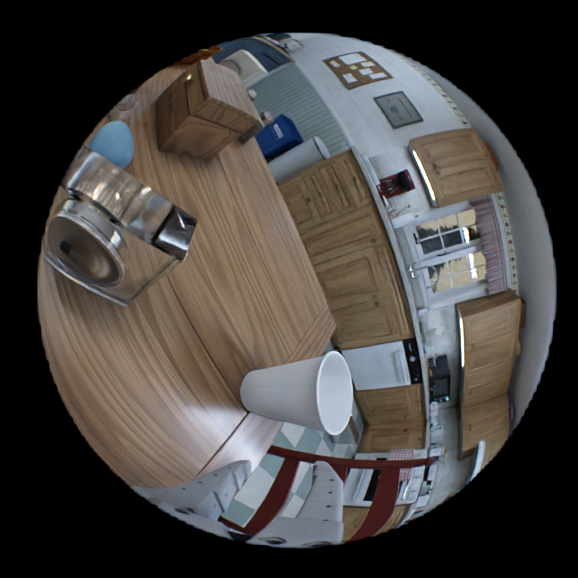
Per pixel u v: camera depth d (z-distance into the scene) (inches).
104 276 4.17
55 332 3.15
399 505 41.51
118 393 4.87
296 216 71.26
